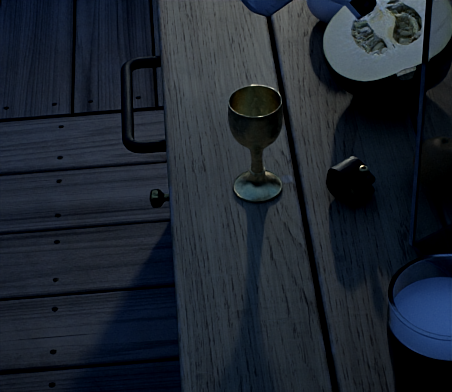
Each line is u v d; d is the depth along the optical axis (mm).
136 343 1842
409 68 1176
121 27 2450
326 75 1289
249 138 1101
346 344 1019
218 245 1111
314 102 1257
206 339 1030
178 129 1234
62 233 2023
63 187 2107
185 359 1015
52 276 1952
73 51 2426
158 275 1943
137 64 1342
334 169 1131
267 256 1098
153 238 2005
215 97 1270
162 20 1377
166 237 2006
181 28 1364
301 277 1077
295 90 1273
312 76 1289
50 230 2038
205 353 1019
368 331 1028
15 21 2482
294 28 1354
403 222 1122
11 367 1818
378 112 1240
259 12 1075
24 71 2356
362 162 1139
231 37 1347
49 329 1870
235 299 1062
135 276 1944
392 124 1226
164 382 1785
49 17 2487
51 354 1833
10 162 2161
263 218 1134
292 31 1350
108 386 1784
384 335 1025
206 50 1331
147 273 1948
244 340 1027
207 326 1040
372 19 1248
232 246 1109
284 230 1121
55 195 2093
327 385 989
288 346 1020
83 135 2207
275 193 1155
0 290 1934
